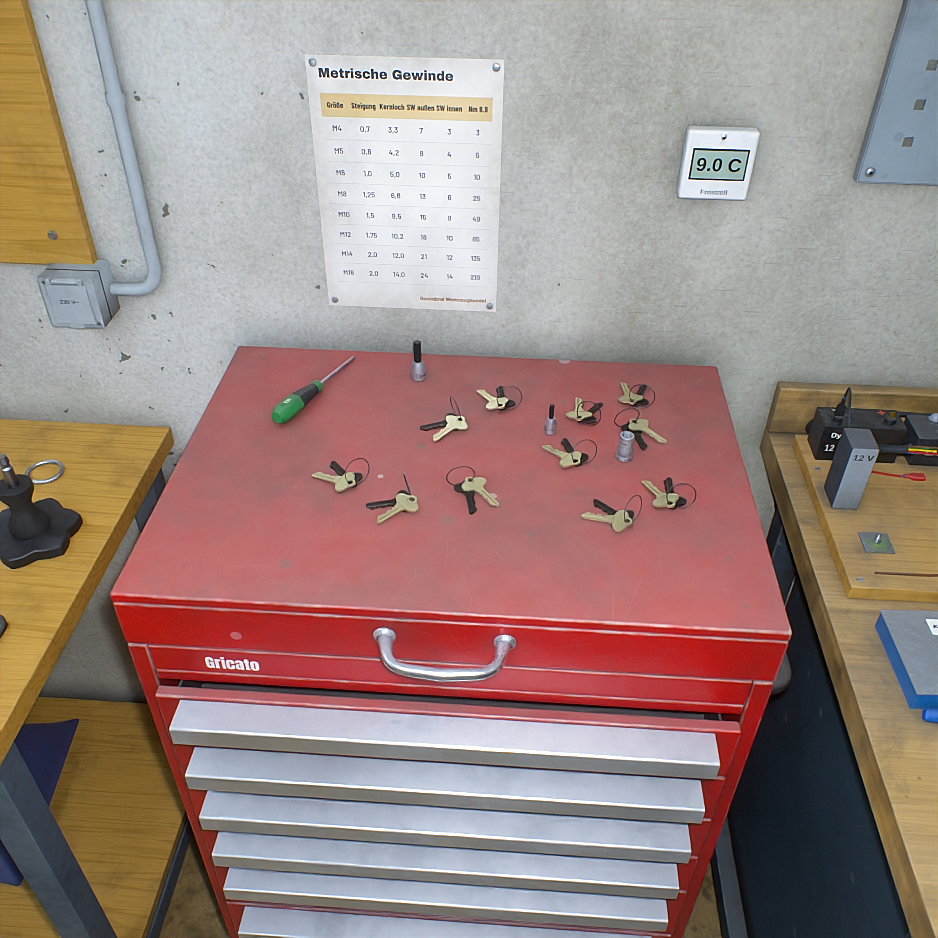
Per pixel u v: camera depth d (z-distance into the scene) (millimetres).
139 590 807
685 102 937
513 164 991
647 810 870
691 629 779
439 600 800
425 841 936
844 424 1068
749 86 923
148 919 1346
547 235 1040
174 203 1047
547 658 817
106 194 1046
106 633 1556
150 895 1373
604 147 972
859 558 964
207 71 951
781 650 788
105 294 1096
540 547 855
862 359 1114
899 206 990
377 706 857
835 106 929
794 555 1042
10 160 1014
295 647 832
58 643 969
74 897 1080
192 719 848
